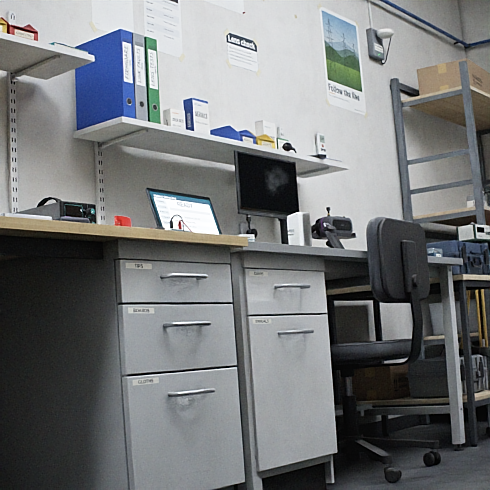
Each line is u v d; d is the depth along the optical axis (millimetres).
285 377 2576
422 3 5324
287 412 2562
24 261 2263
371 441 3108
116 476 2019
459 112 5086
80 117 2956
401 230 3032
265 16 3984
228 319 2318
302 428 2609
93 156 3062
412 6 5205
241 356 2466
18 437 2251
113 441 2029
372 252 2919
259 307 2523
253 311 2499
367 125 4573
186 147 3239
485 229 4217
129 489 1999
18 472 2247
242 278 2496
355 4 4655
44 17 2956
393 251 2965
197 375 2198
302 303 2688
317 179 4139
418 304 3020
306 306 2702
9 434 2275
